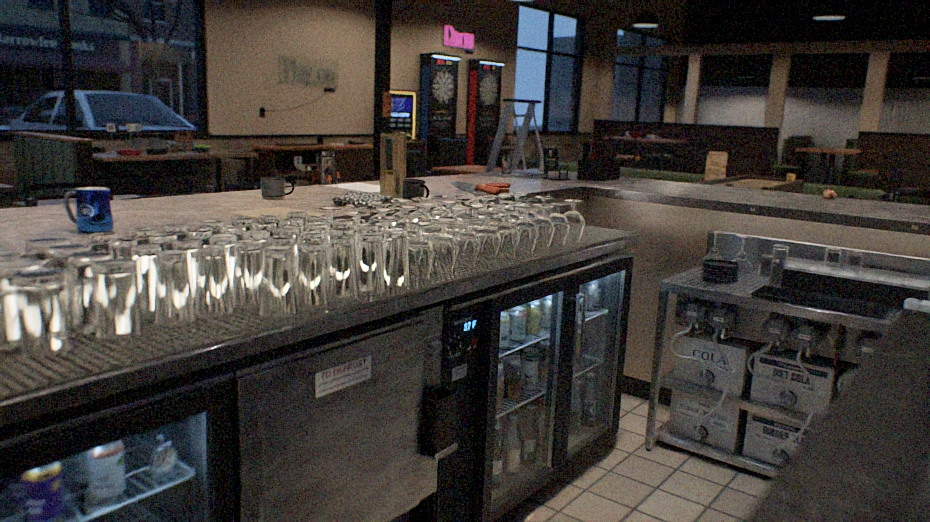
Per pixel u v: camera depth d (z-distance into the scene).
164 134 7.336
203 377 1.457
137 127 6.998
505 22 11.622
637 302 3.668
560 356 2.610
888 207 3.233
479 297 2.158
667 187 3.751
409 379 1.945
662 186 3.794
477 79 10.917
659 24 16.113
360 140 9.259
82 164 5.609
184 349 1.387
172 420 1.395
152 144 6.909
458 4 10.651
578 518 2.598
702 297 2.893
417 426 2.005
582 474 2.916
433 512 2.203
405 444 1.975
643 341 3.676
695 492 2.810
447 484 2.233
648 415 3.115
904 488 0.817
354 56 9.219
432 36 10.314
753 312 2.904
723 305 2.930
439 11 10.349
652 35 15.990
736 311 2.946
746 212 3.176
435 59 10.133
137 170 7.197
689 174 10.089
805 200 3.388
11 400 1.153
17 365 1.270
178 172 7.543
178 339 1.441
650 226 3.570
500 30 11.551
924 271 2.851
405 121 9.813
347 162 8.846
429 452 2.033
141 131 7.211
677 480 2.897
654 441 3.153
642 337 3.676
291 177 8.661
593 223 3.764
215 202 2.573
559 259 2.470
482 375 2.271
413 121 9.944
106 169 6.343
